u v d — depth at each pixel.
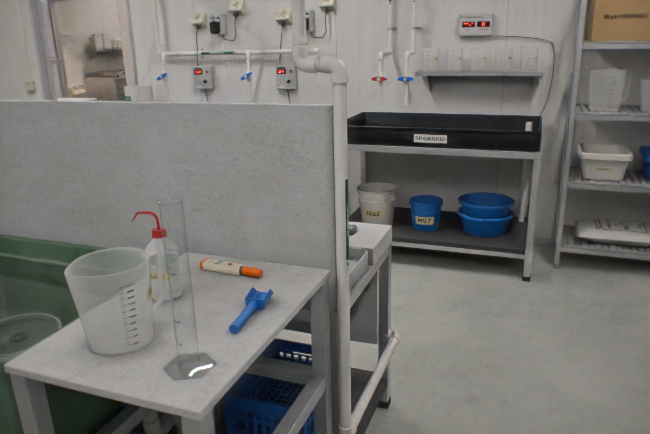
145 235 1.751
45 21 8.492
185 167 1.622
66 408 1.263
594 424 2.190
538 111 3.812
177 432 2.004
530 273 3.578
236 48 4.458
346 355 1.568
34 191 1.866
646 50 3.482
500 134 3.273
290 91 4.405
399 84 4.090
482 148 3.333
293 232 1.559
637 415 2.232
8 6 5.134
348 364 1.580
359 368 2.612
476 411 2.290
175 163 1.630
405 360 2.665
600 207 3.854
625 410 2.264
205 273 1.486
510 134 3.254
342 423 1.640
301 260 1.577
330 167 1.462
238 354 1.101
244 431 1.956
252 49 4.412
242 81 4.525
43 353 1.121
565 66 3.671
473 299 3.253
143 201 1.714
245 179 1.563
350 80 4.210
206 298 1.343
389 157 4.281
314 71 1.354
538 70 3.631
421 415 2.277
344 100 1.355
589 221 3.714
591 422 2.202
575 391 2.396
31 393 1.098
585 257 3.802
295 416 1.387
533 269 3.636
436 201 3.874
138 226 1.750
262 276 1.458
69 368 1.067
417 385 2.473
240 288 1.391
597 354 2.664
